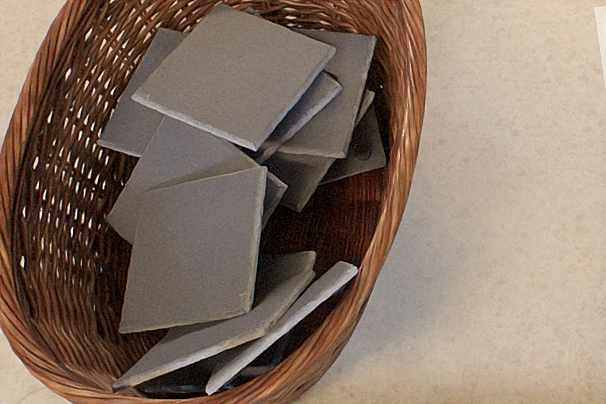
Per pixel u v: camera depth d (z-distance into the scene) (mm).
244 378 605
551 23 801
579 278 705
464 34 797
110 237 693
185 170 655
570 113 764
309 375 620
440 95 773
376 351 683
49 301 606
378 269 571
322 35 706
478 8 808
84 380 559
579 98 770
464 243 718
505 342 685
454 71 782
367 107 691
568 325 689
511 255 713
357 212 718
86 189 684
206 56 676
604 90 772
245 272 594
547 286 702
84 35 668
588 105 767
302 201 663
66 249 651
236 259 601
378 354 682
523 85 776
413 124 610
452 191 736
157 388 630
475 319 692
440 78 780
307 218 713
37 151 632
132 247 702
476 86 776
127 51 704
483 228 723
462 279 706
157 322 611
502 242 718
